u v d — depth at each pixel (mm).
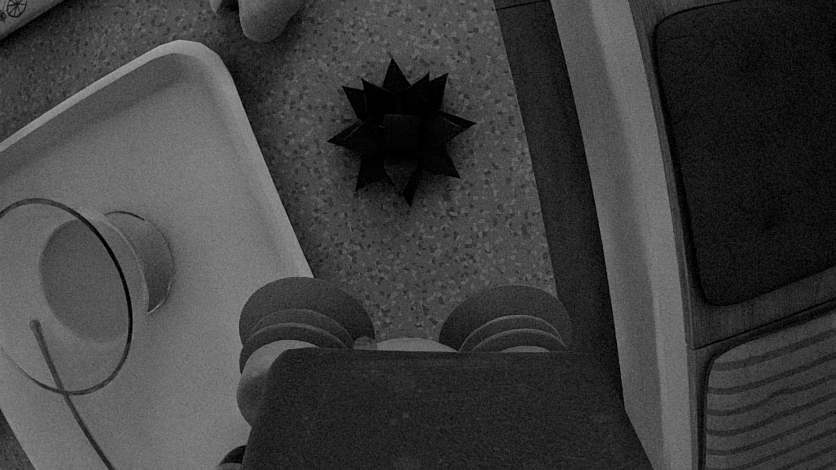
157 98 301
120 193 311
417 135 292
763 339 617
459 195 314
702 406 656
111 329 276
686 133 566
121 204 312
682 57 546
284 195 314
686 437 728
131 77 285
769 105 546
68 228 266
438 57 301
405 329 327
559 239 1075
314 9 296
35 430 334
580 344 1113
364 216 316
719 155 558
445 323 121
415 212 316
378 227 317
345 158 310
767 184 563
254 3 258
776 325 637
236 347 327
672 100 565
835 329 602
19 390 332
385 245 319
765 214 577
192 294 321
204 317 324
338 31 298
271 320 110
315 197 314
